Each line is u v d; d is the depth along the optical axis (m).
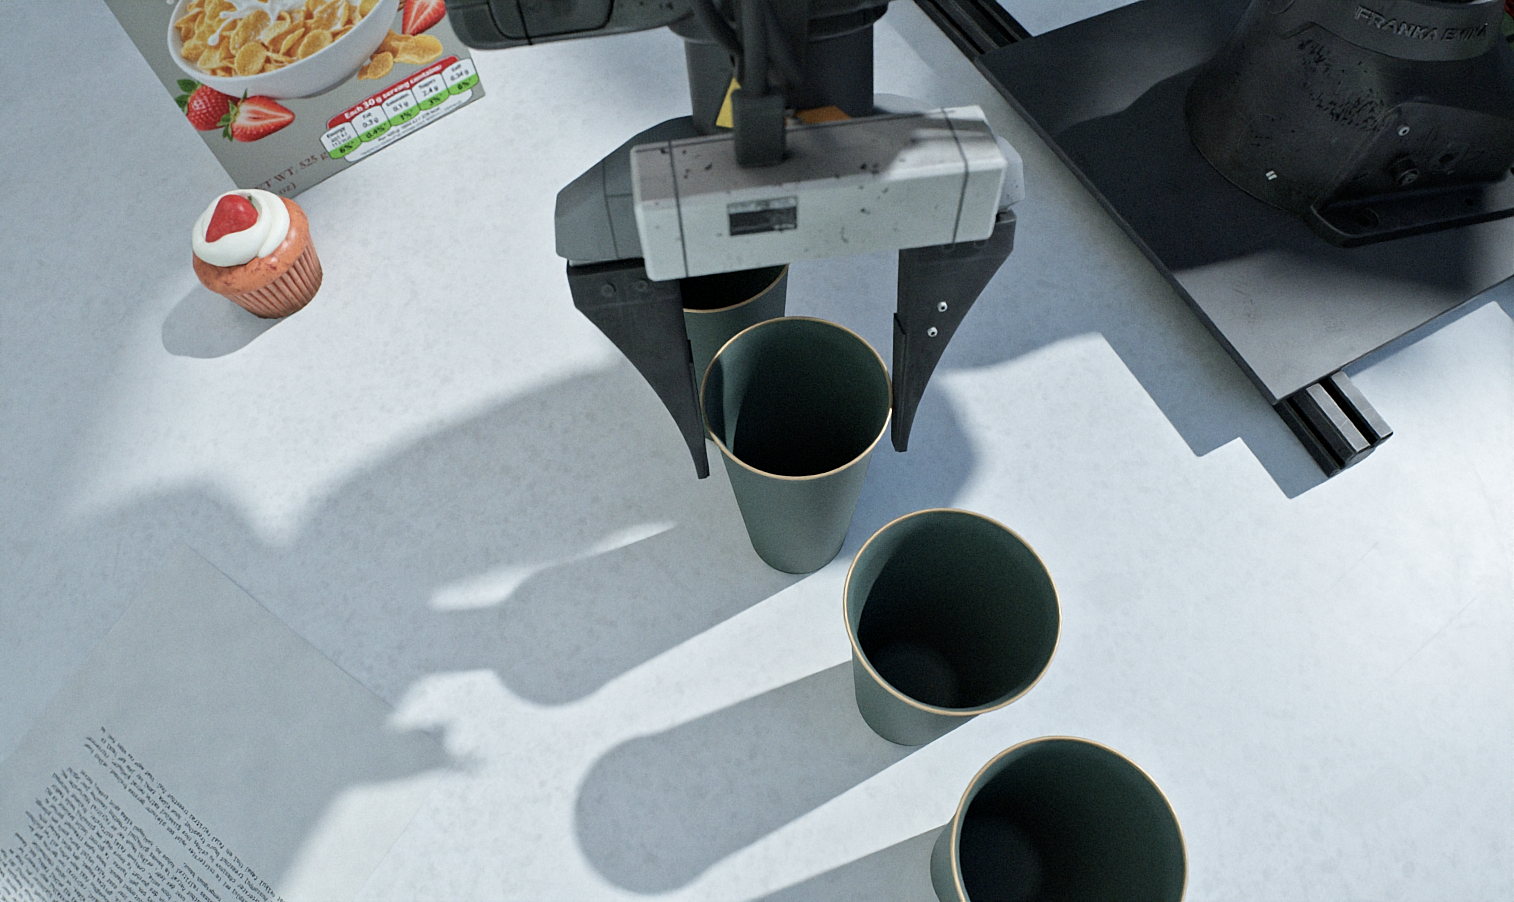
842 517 0.397
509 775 0.429
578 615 0.461
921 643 0.432
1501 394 0.478
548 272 0.557
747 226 0.216
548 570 0.472
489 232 0.574
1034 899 0.382
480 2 0.210
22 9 0.749
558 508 0.487
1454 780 0.394
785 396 0.404
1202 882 0.387
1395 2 0.379
